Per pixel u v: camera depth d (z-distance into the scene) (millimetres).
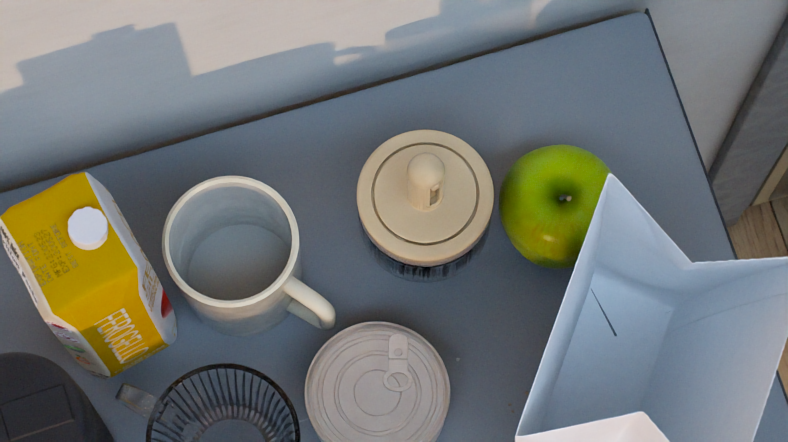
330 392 1226
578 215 1232
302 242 1295
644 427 1048
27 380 1107
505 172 1306
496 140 1311
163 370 1274
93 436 1132
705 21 1427
